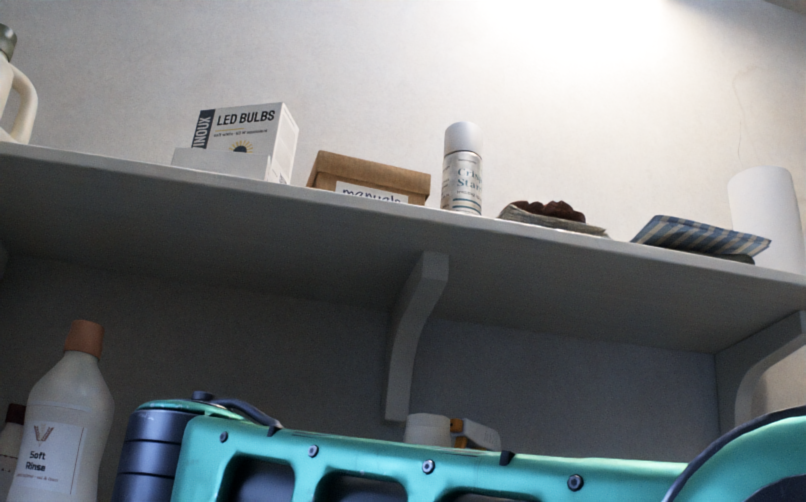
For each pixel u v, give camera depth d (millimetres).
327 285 993
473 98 1272
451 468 258
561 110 1307
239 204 795
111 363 950
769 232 1027
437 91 1260
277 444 312
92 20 1169
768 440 190
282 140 916
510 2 1396
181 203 801
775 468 183
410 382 988
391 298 1021
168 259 950
